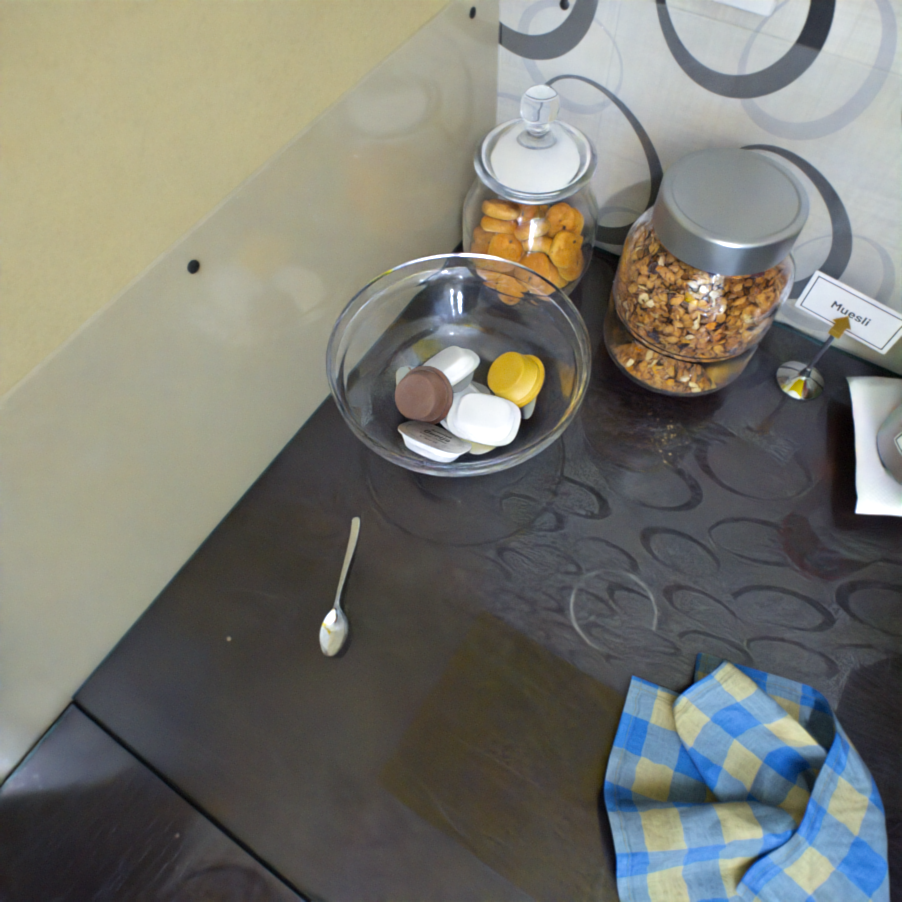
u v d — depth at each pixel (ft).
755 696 1.359
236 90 1.122
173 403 1.362
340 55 1.296
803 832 1.255
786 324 1.983
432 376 1.729
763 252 1.362
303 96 1.264
